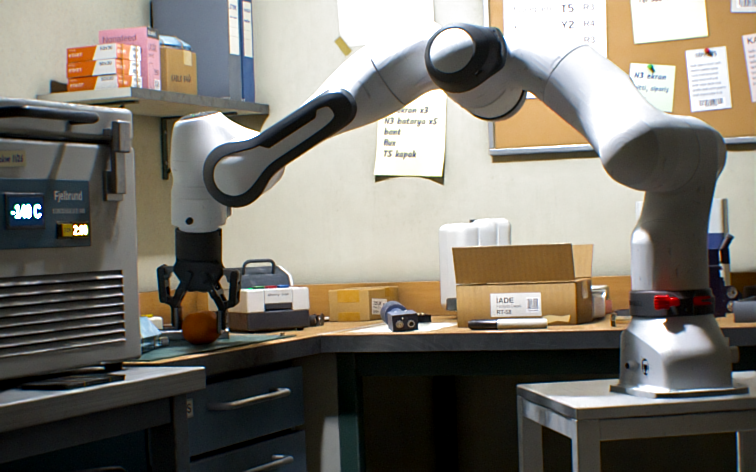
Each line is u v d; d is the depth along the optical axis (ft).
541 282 9.817
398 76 8.556
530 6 11.314
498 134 11.420
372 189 11.783
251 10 11.904
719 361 7.646
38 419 6.303
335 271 11.893
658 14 11.017
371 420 11.830
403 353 9.764
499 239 10.921
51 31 10.579
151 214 11.765
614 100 7.948
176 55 11.037
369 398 11.831
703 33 10.917
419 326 10.274
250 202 8.630
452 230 10.852
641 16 11.056
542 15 11.286
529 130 11.345
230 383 8.839
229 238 12.165
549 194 11.354
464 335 9.516
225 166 8.542
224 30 11.542
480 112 8.556
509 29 11.367
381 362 9.812
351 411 9.865
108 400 6.800
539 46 8.233
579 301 9.822
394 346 9.659
